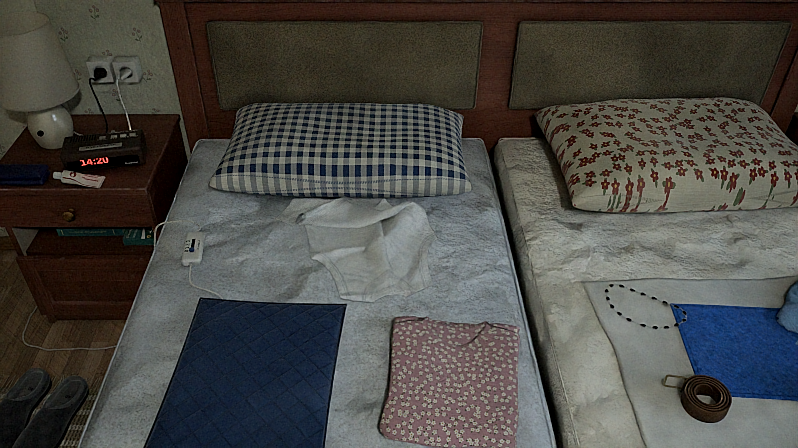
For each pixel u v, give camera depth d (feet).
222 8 6.125
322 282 5.164
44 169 5.940
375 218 5.602
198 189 6.094
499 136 7.032
